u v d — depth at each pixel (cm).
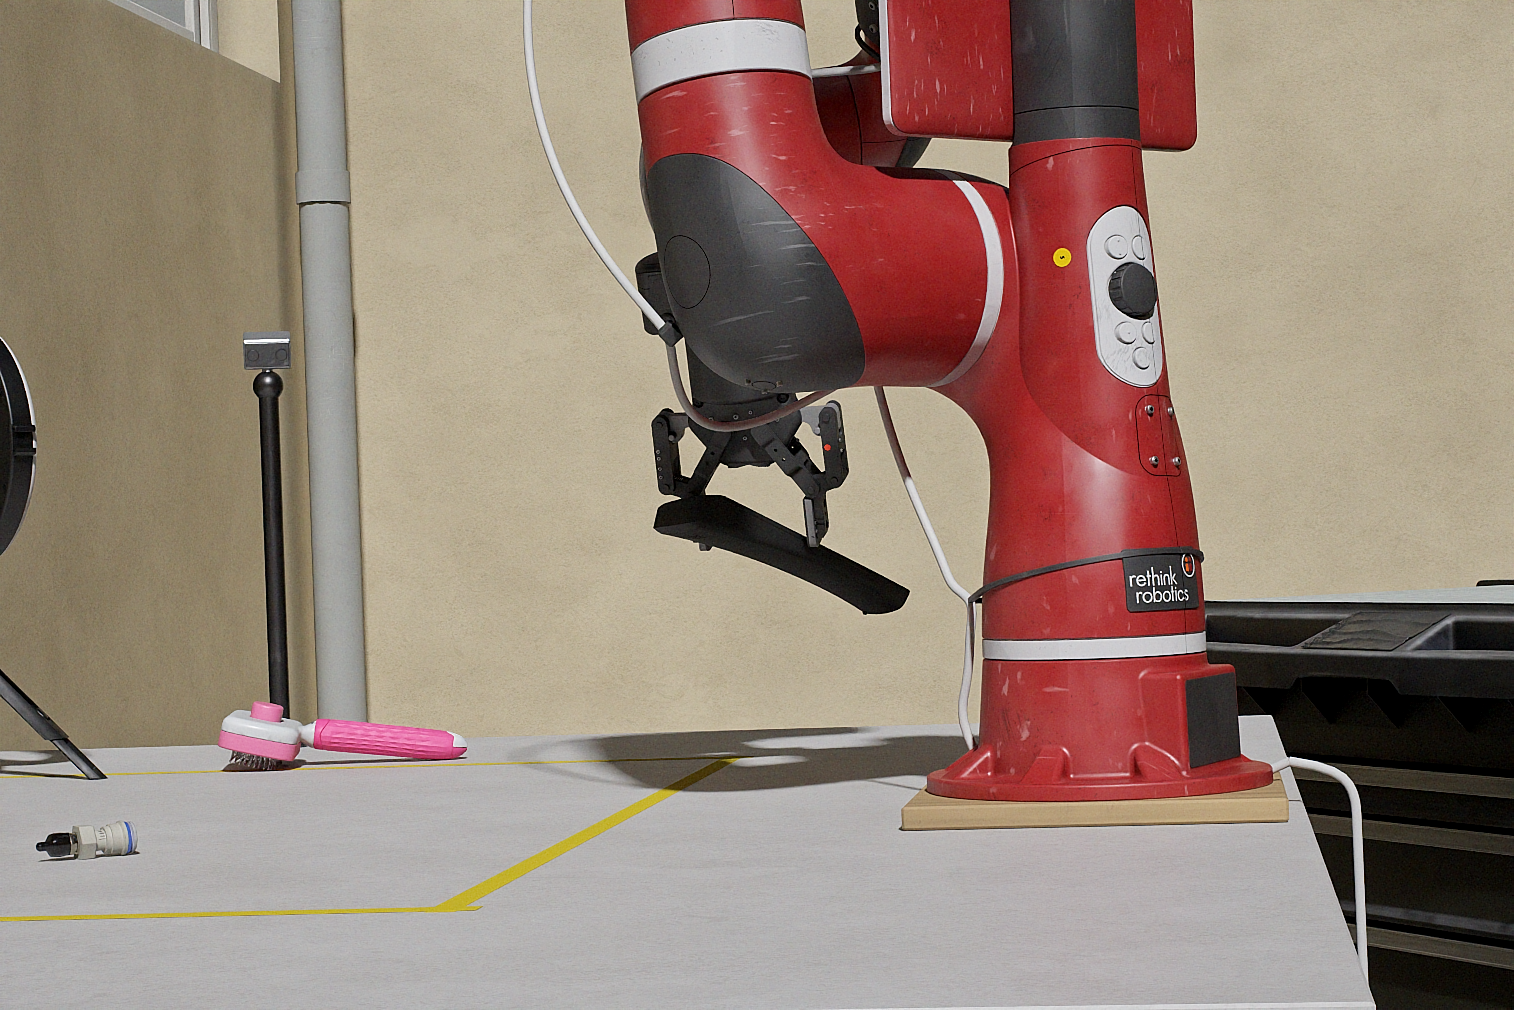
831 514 521.6
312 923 147.8
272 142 503.0
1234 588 512.6
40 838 197.8
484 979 126.8
